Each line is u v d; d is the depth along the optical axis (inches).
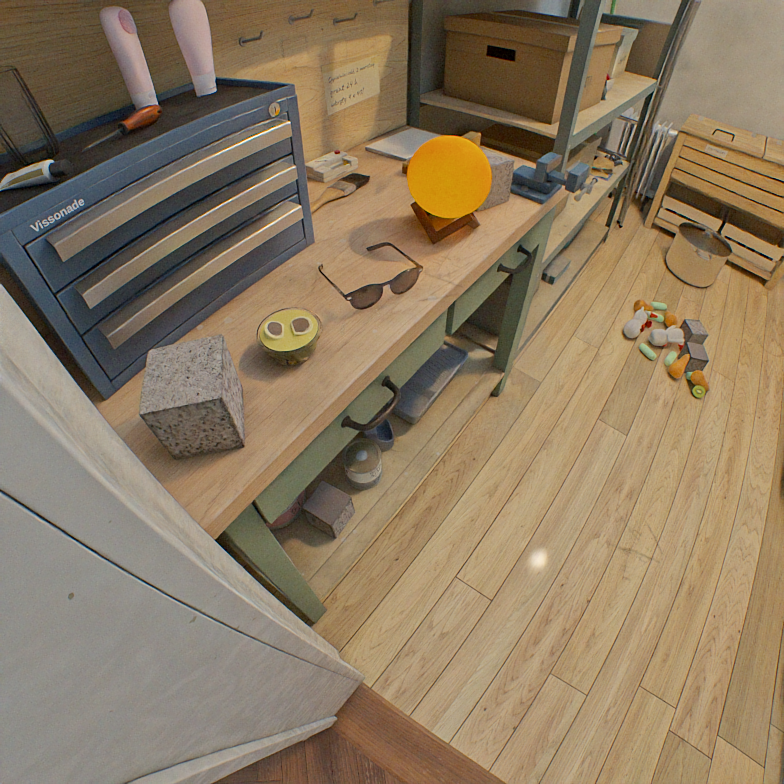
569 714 40.38
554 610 47.75
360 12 32.35
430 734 39.68
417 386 59.16
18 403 3.04
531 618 47.31
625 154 96.14
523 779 36.63
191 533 12.41
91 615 4.89
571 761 37.43
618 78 60.92
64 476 3.76
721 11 72.91
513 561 51.63
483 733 39.71
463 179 26.45
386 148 41.34
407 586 49.95
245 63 27.48
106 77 20.88
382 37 36.09
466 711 41.21
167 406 17.52
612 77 58.57
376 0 32.70
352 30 32.98
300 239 29.96
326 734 39.65
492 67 40.22
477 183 26.93
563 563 51.21
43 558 3.89
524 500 56.49
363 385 24.84
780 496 55.15
